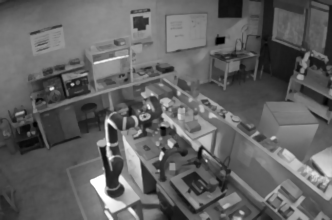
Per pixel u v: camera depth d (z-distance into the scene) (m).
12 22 2.724
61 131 3.502
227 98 4.875
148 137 2.552
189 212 1.683
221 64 5.052
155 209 2.552
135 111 4.183
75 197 2.666
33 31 3.008
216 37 4.925
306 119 2.728
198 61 5.135
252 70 6.343
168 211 2.188
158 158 2.257
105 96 4.309
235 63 4.875
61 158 3.311
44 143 3.617
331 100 4.288
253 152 1.647
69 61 3.486
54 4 2.994
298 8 4.447
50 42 3.263
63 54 3.491
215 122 1.997
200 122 2.074
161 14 4.100
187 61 4.967
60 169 3.099
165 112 2.234
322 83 4.211
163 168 1.917
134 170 2.734
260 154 1.580
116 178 1.859
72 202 2.589
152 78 3.943
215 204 1.734
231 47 5.442
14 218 2.195
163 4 4.013
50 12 3.024
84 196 2.694
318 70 4.405
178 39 4.552
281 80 5.760
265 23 5.664
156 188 2.715
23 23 2.847
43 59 3.328
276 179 1.469
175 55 4.725
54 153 3.405
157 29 4.201
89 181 2.931
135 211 2.525
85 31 3.514
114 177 1.847
